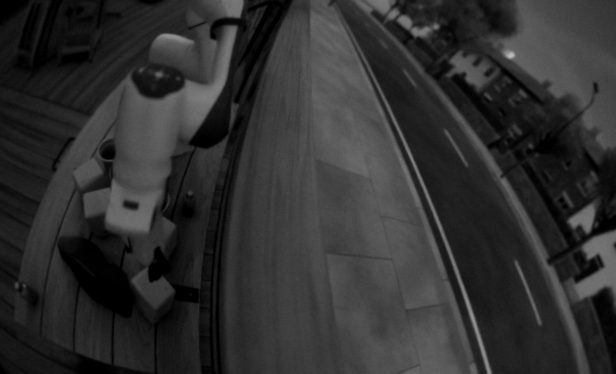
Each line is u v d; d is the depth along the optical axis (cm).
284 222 29.4
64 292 20.9
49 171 48.0
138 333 32.6
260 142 34.3
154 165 20.9
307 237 30.4
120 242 40.0
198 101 26.8
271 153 34.6
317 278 27.8
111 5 110.2
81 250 26.8
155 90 16.5
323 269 29.1
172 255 49.9
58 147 55.6
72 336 17.5
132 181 19.3
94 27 66.2
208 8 24.2
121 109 15.1
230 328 17.9
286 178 33.9
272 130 37.6
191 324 43.8
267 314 21.2
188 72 46.2
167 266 28.6
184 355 37.9
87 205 29.6
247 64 108.5
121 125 15.6
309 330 23.0
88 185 31.6
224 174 140.4
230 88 30.7
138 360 28.7
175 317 41.9
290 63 56.6
